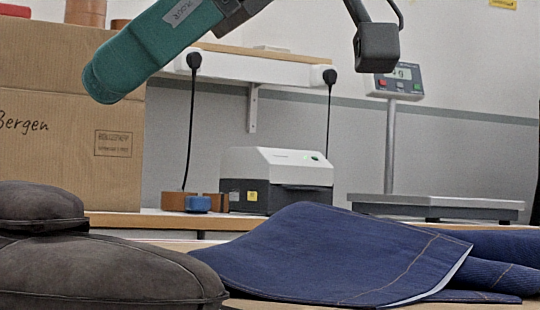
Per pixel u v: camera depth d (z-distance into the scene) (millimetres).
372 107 3567
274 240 659
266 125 3343
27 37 2290
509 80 3905
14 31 2274
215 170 3244
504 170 3889
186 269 466
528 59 3957
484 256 665
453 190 3757
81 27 2352
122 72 571
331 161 3476
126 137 2425
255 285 574
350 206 3516
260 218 2528
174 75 3171
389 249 649
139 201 2442
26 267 451
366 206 3159
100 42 2378
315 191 2758
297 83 3107
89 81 644
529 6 3961
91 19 2842
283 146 3376
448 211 2957
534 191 3971
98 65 568
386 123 3352
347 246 653
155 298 445
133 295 442
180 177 3180
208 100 3232
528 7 3958
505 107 3893
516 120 3923
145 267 455
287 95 3385
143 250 474
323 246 655
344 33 3506
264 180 2700
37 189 504
